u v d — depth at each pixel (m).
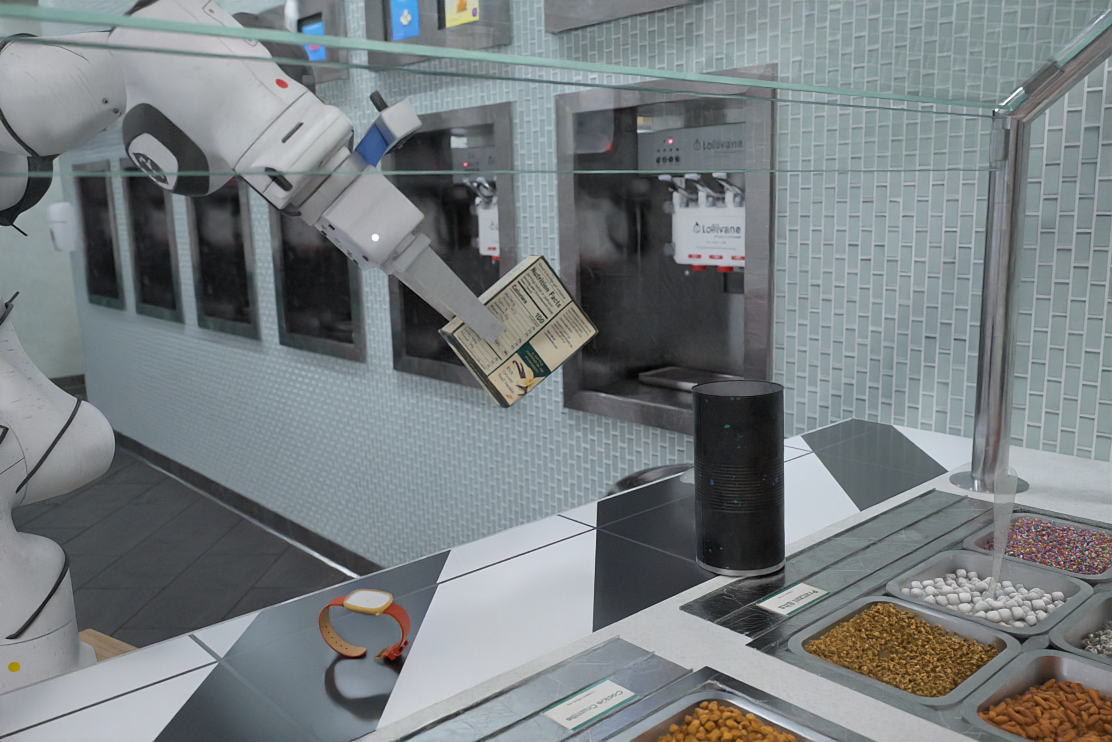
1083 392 1.429
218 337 3.902
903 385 1.648
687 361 2.380
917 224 1.586
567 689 0.799
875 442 1.548
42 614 1.039
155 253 4.555
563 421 2.343
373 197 0.736
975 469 1.313
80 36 0.881
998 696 0.786
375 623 0.934
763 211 1.794
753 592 0.982
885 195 1.621
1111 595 0.957
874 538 1.124
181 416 4.367
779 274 1.805
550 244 2.283
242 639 0.907
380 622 0.936
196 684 0.824
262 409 3.681
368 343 3.000
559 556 1.095
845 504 1.248
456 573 1.053
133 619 2.998
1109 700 0.796
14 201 1.037
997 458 1.293
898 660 0.873
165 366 4.429
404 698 0.792
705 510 1.030
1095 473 1.356
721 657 0.850
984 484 1.300
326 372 3.240
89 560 3.510
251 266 3.528
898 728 0.731
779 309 1.817
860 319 1.691
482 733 0.737
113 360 5.014
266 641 0.902
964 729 0.724
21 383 1.030
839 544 1.108
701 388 1.069
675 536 1.148
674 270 2.368
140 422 4.828
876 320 1.668
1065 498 1.252
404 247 0.748
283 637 0.909
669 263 2.377
